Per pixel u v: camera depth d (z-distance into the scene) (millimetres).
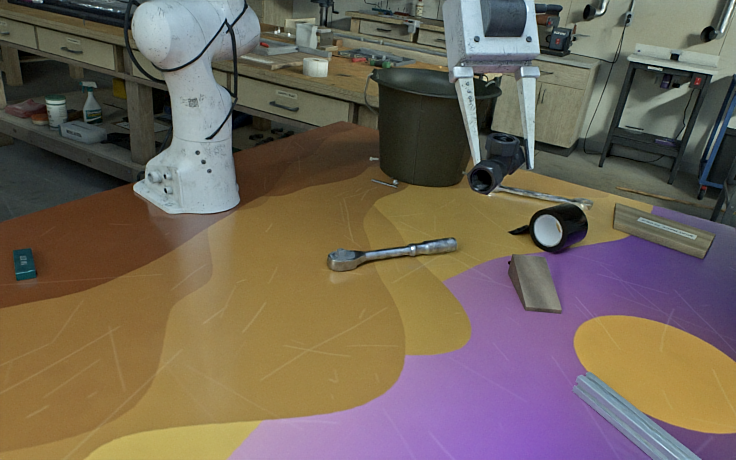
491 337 811
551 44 4676
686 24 4418
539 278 936
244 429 606
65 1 3122
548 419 671
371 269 953
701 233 1218
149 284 838
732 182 2919
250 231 1032
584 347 814
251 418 621
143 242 951
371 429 626
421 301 878
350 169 1397
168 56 910
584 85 4451
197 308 797
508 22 541
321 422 627
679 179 4556
